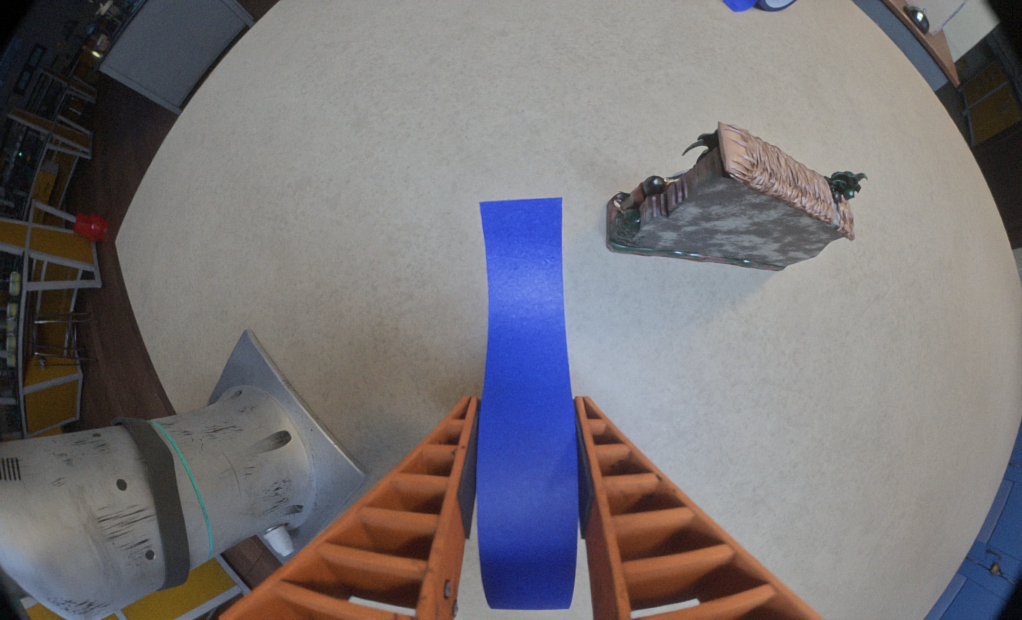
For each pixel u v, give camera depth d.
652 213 0.185
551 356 0.101
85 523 0.062
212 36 1.066
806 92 0.243
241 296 0.304
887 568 0.190
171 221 0.333
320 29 0.318
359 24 0.310
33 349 0.715
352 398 0.282
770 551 0.229
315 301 0.291
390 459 0.276
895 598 0.172
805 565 0.219
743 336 0.247
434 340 0.276
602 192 0.266
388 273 0.283
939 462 0.189
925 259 0.213
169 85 1.055
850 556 0.208
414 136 0.288
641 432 0.253
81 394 1.416
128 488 0.105
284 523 0.259
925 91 0.200
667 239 0.218
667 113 0.262
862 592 0.194
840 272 0.235
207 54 1.133
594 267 0.264
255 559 1.086
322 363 0.287
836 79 0.236
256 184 0.310
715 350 0.249
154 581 0.095
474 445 0.081
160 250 0.333
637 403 0.255
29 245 0.651
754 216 0.151
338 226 0.292
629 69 0.268
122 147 1.464
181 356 0.316
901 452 0.208
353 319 0.285
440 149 0.284
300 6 0.331
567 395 0.090
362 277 0.286
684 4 0.264
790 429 0.236
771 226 0.159
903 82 0.212
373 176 0.291
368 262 0.286
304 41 0.320
